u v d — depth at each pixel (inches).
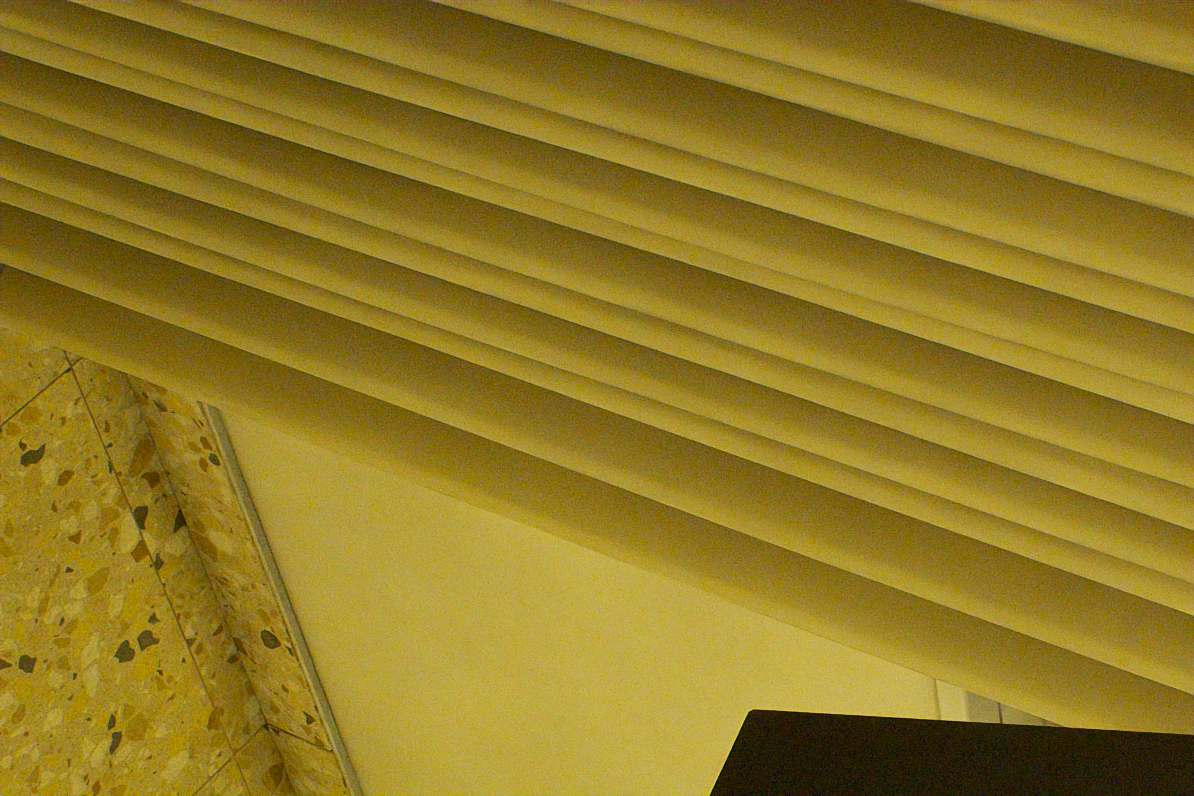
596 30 48.95
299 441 76.04
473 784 84.10
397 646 80.87
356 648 82.38
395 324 58.95
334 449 63.19
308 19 53.21
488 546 74.22
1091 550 51.41
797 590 57.57
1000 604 53.92
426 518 75.04
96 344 66.39
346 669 83.65
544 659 76.62
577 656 75.51
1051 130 44.53
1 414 74.53
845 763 2.04
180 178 59.29
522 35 50.92
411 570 77.40
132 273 64.17
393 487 74.90
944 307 48.88
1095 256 45.69
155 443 79.69
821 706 70.42
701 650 71.80
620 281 53.66
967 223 46.78
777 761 2.04
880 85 46.03
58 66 59.16
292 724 87.16
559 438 58.69
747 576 58.12
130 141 59.54
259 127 56.48
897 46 45.64
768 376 52.74
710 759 75.27
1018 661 55.28
